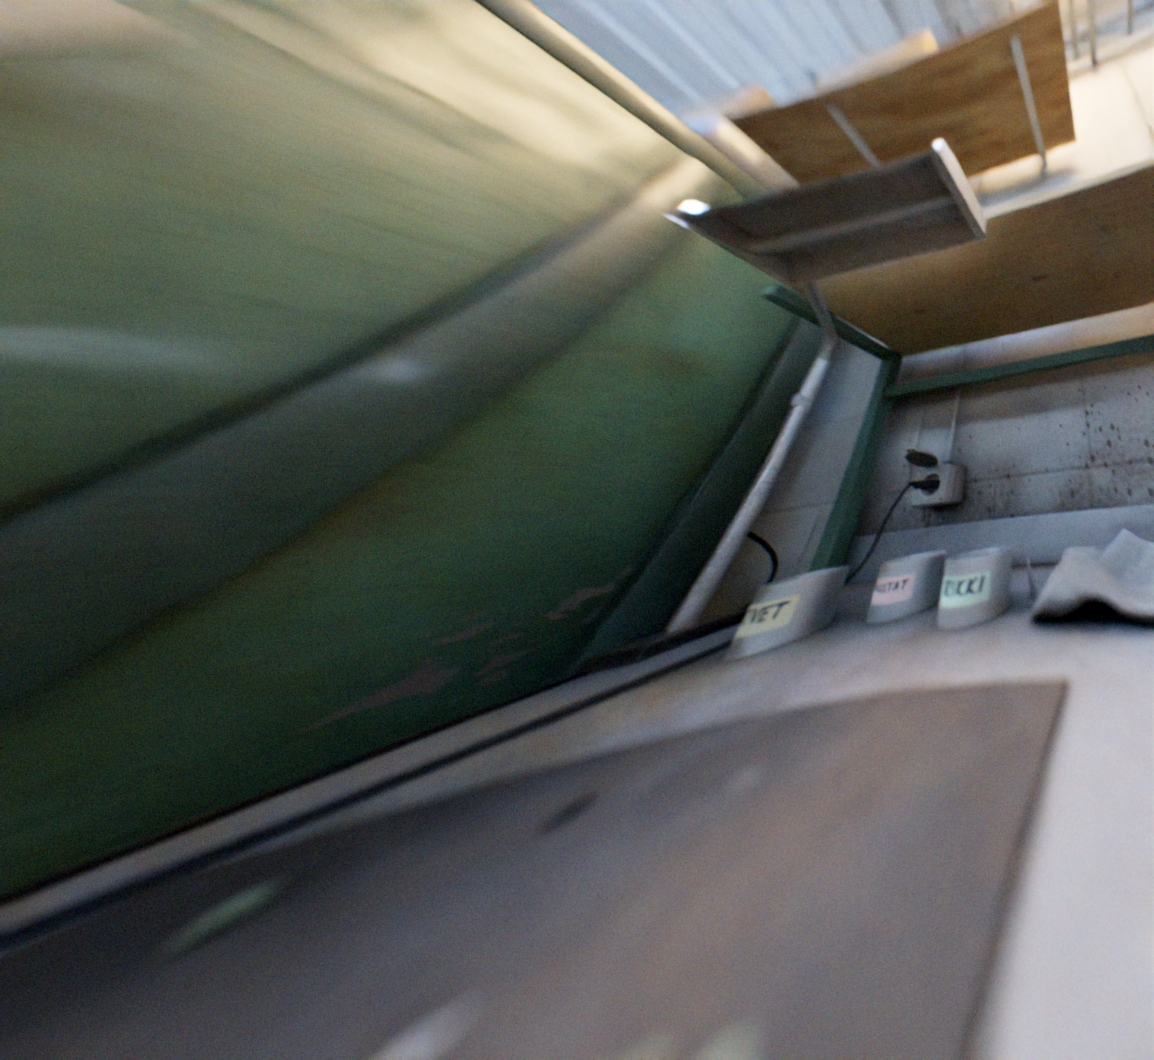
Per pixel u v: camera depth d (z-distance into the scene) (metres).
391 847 0.148
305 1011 0.100
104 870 0.219
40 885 0.219
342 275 0.330
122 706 0.278
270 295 0.313
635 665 0.296
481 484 0.348
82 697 0.273
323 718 0.307
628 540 0.405
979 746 0.106
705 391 0.478
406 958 0.103
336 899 0.132
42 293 0.281
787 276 0.363
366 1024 0.092
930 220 0.333
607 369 0.411
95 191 0.295
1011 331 0.616
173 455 0.278
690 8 1.604
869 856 0.084
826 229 0.313
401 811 0.171
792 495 0.592
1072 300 0.541
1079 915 0.070
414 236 0.353
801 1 1.563
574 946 0.089
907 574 0.273
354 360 0.315
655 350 0.445
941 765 0.102
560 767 0.162
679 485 0.442
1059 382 0.571
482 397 0.342
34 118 0.293
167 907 0.162
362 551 0.316
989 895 0.072
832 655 0.209
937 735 0.114
